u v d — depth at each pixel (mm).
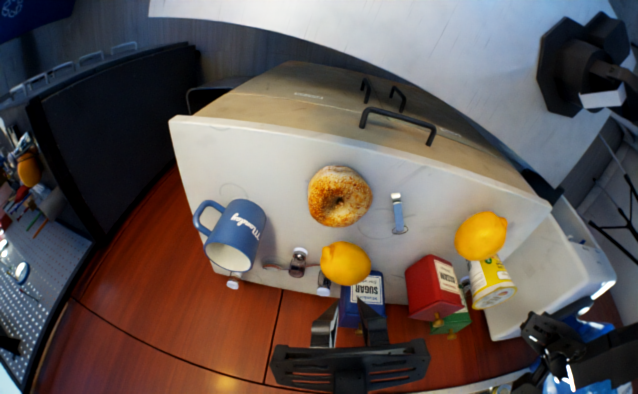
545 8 151
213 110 318
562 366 129
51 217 299
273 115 325
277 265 449
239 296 534
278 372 174
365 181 283
